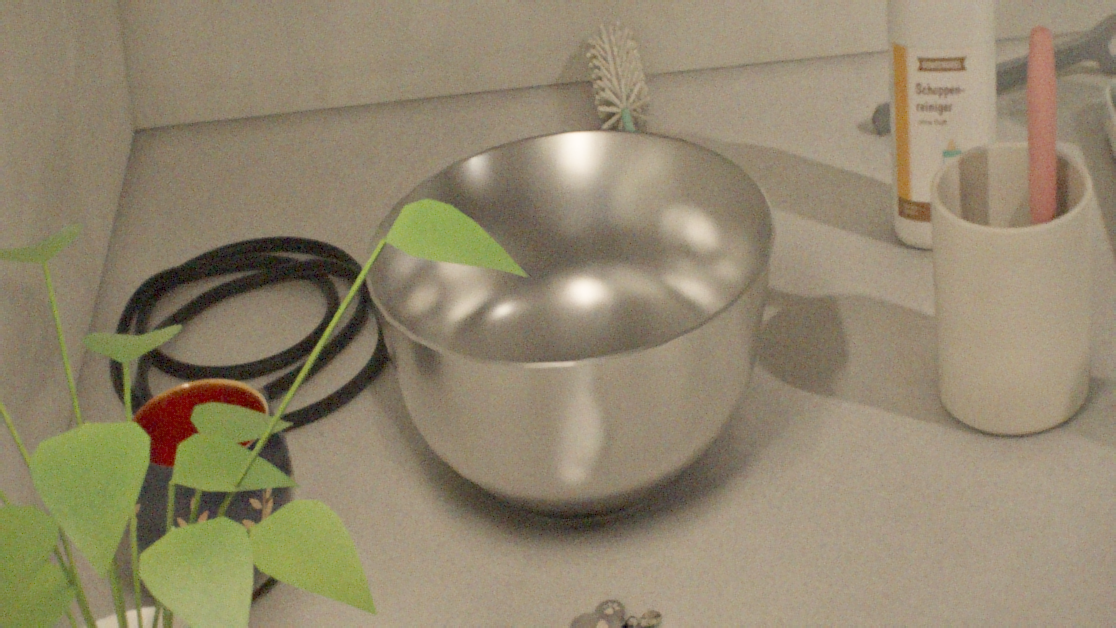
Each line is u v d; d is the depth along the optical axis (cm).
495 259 126.8
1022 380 163.1
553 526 162.6
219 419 137.1
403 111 203.6
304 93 204.6
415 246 125.2
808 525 160.2
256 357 179.9
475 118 201.7
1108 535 156.6
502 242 172.8
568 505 159.6
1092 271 178.0
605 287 173.7
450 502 165.5
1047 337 162.3
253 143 202.2
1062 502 159.4
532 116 201.1
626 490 158.5
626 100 196.6
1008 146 167.2
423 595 158.7
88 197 186.7
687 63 203.8
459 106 203.3
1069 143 190.8
